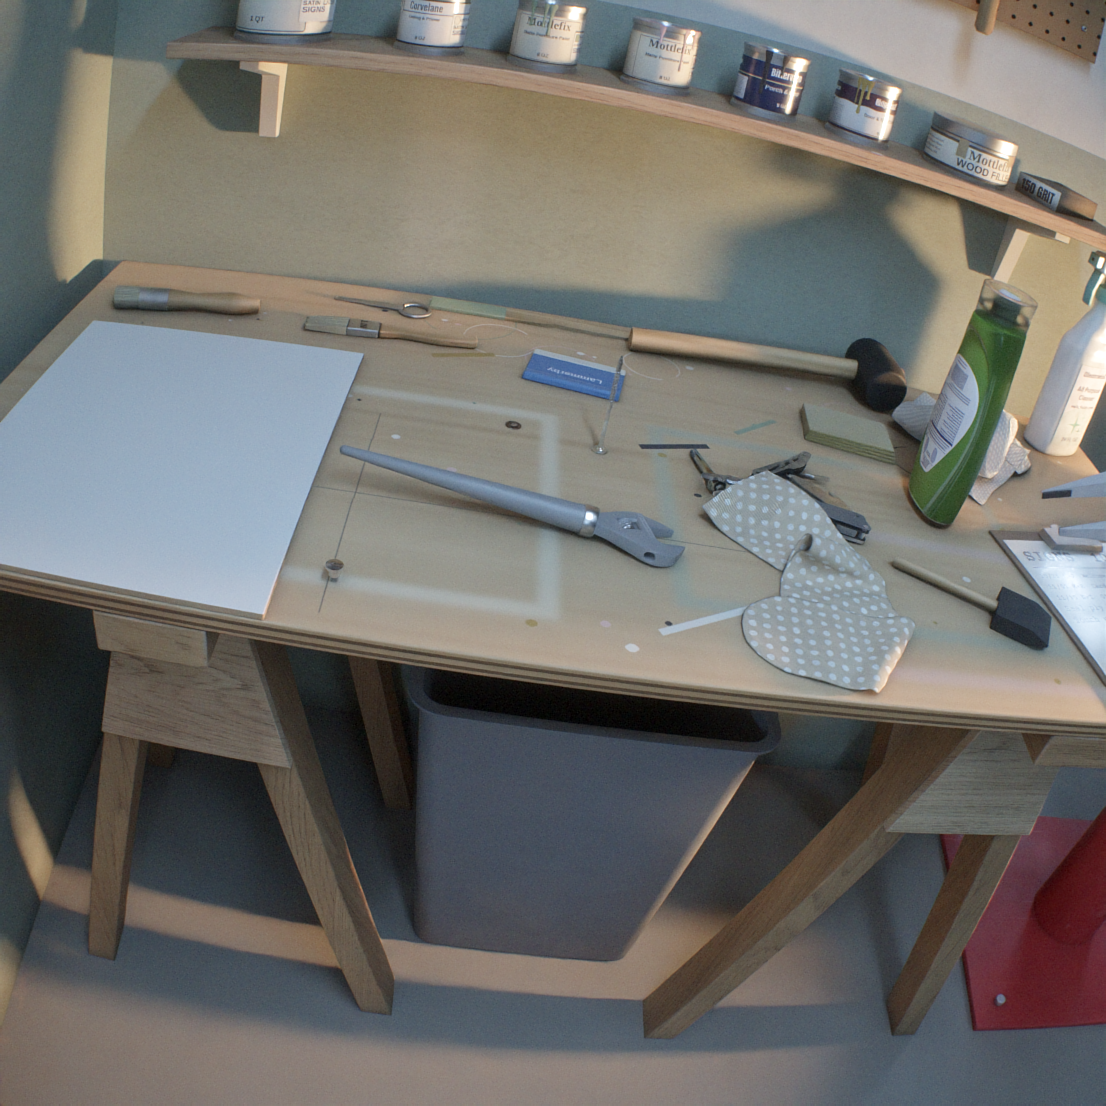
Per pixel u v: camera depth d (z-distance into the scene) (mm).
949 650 758
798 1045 1197
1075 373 1061
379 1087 1059
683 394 1043
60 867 1205
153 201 1097
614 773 1007
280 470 784
